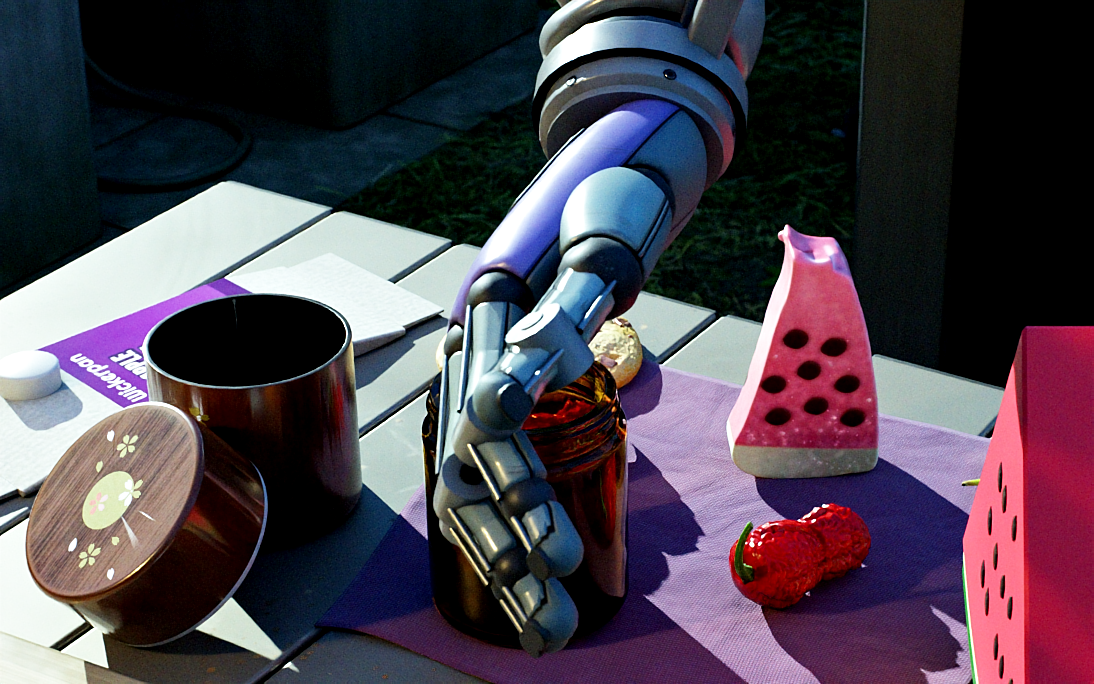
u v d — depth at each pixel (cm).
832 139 296.5
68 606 79.9
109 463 82.2
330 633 83.1
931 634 82.4
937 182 159.3
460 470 59.7
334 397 86.7
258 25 303.9
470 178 291.6
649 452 94.1
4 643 81.0
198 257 111.4
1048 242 158.2
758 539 82.7
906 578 85.7
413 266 110.3
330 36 298.0
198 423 81.3
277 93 307.5
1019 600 67.5
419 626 83.2
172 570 78.8
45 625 83.9
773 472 91.9
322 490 87.8
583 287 59.5
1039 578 66.6
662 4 69.0
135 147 301.1
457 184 289.3
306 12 298.1
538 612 58.1
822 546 83.6
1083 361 67.0
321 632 83.6
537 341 57.5
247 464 82.8
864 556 85.4
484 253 62.3
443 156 298.0
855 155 287.7
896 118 158.2
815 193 283.1
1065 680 66.4
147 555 78.3
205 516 79.2
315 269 109.1
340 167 294.2
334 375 86.3
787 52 325.9
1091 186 155.1
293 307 91.2
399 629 82.9
